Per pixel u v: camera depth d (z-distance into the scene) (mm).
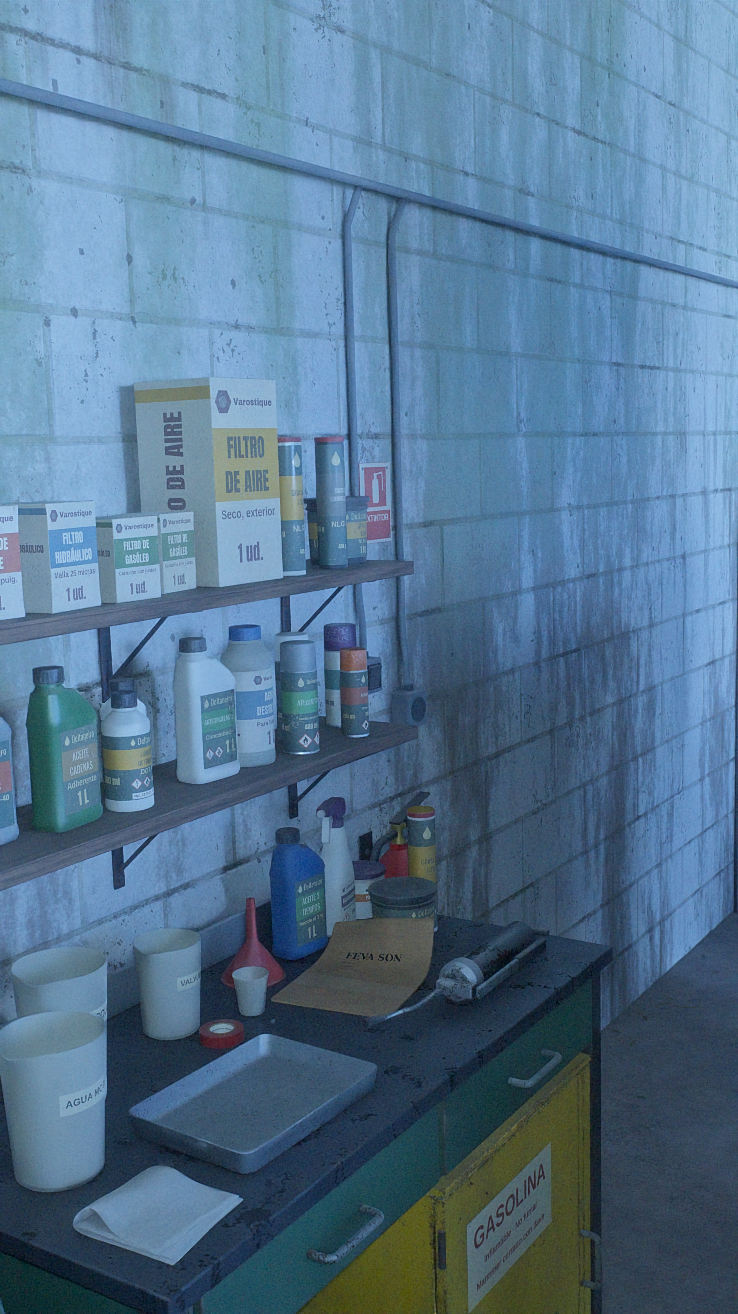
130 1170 1746
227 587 2159
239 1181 1712
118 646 2267
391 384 2925
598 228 3770
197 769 2193
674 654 4465
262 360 2546
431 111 2998
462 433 3203
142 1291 1497
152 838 2232
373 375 2865
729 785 5028
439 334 3082
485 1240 2160
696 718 4682
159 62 2268
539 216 3465
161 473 2201
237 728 2307
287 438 2295
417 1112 1909
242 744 2309
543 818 3696
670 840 4535
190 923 2465
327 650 2620
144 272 2266
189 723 2185
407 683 3007
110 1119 1883
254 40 2471
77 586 1901
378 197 2841
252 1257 1619
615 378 3928
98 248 2175
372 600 2912
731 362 4770
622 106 3858
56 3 2070
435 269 3050
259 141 2500
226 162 2426
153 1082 1992
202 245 2384
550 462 3604
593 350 3789
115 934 2303
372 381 2863
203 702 2183
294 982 2342
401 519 2958
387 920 2417
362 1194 1821
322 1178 1716
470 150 3152
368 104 2791
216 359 2434
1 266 2011
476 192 3187
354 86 2745
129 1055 2085
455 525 3194
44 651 2127
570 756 3820
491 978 2233
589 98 3671
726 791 5003
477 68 3156
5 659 2062
